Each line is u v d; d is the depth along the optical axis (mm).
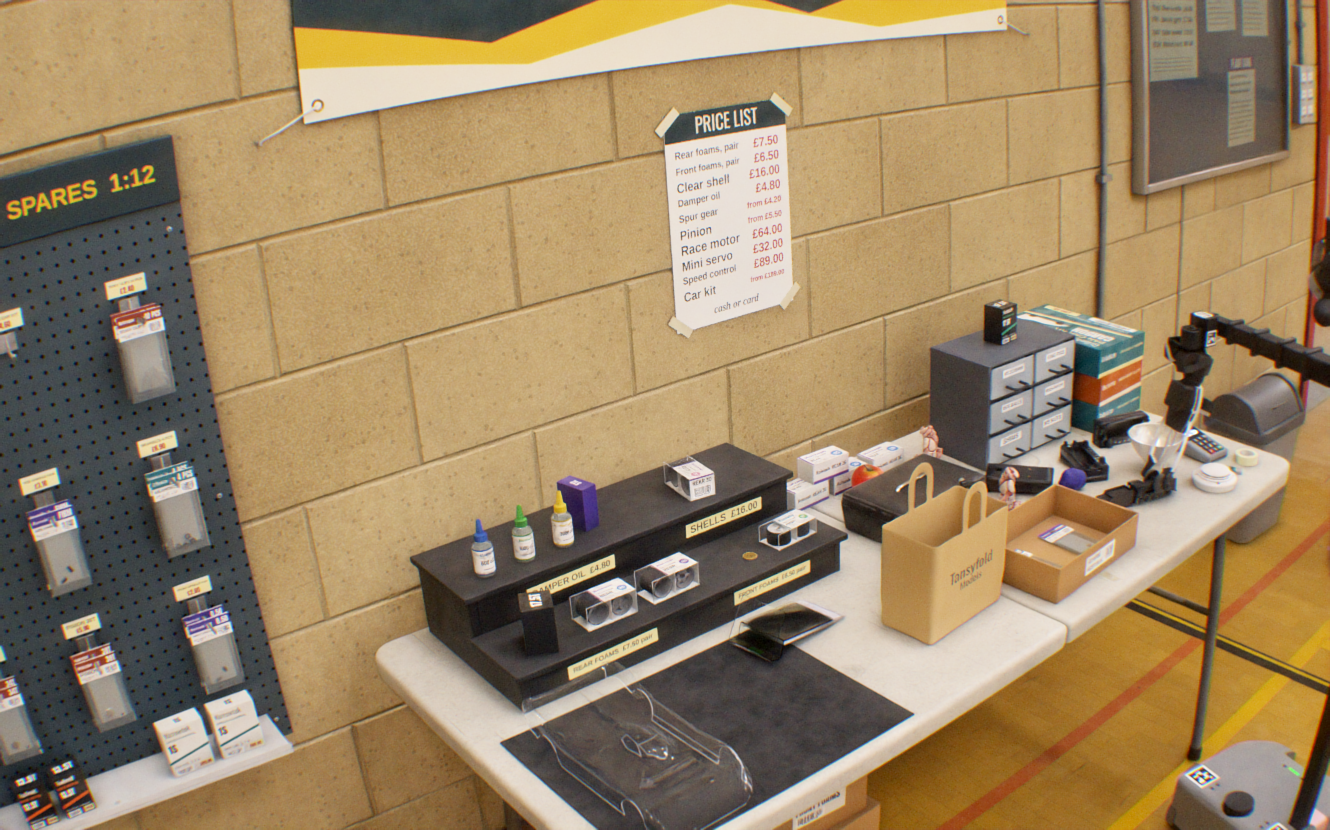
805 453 2665
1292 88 3711
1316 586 3269
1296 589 3272
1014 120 2807
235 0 1684
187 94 1683
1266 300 3927
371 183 1910
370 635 2134
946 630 1959
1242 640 3073
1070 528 2246
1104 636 3192
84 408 1691
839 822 2300
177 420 1790
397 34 1852
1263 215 3768
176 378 1772
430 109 1934
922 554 1894
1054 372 2545
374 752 2202
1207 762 2388
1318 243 3368
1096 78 2975
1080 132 2983
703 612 2021
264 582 1981
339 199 1885
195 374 1789
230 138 1746
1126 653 3100
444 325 2062
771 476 2237
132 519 1782
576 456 2301
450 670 1978
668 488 2221
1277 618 3145
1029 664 1906
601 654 1912
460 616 1952
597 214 2184
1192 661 3019
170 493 1748
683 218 2296
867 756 1701
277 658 2031
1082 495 2244
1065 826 2497
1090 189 3070
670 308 2339
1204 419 3564
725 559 2116
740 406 2514
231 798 2038
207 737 1857
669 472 2231
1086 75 2944
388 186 1930
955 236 2779
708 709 1829
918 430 2879
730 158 2323
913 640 1963
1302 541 3530
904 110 2575
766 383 2540
